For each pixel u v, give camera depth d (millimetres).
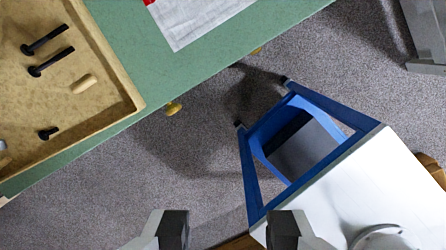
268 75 995
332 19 928
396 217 412
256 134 843
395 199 401
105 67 265
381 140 369
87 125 286
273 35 256
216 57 263
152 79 271
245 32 255
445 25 728
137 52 262
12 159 300
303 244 80
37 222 1231
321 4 247
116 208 1201
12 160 300
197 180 1149
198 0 245
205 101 1031
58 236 1257
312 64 980
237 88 1013
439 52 795
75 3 230
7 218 1225
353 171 386
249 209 483
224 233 1244
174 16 250
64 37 255
